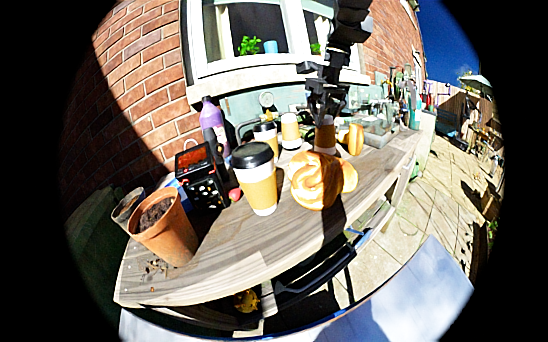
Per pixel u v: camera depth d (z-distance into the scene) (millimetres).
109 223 165
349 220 192
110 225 167
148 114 368
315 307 567
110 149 283
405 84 374
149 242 100
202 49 408
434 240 80
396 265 600
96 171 240
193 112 475
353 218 199
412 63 1383
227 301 452
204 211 236
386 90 1029
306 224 195
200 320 189
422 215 815
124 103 275
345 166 231
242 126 526
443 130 2175
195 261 152
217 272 140
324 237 171
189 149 210
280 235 186
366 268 690
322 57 680
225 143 478
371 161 308
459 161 1093
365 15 86
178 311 147
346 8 84
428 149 1042
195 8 279
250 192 190
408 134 435
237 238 189
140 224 120
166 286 106
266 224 208
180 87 403
